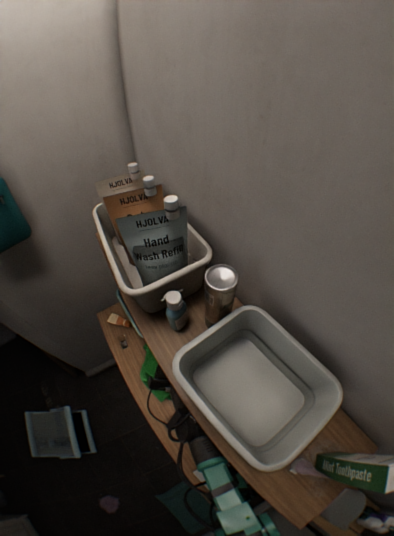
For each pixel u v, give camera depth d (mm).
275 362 317
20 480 561
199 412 278
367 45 68
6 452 700
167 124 353
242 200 283
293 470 190
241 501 174
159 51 251
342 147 136
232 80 188
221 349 348
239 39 145
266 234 273
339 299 206
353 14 56
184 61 225
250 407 277
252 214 279
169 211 312
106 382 1320
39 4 142
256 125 199
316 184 176
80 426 1016
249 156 233
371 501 194
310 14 79
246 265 350
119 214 383
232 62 171
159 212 316
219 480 216
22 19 148
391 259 137
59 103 374
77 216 618
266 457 181
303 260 234
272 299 325
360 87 95
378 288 157
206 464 241
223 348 350
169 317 336
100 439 1007
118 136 537
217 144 269
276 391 293
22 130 355
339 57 91
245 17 120
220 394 295
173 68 252
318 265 217
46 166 460
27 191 462
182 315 347
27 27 175
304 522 116
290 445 182
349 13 57
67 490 647
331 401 210
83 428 1044
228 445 238
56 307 778
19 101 302
